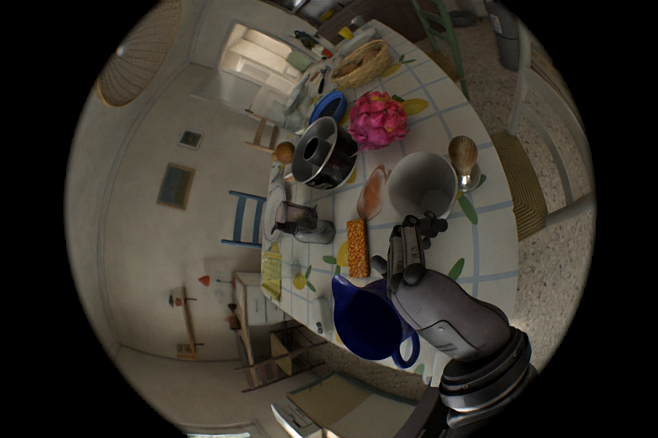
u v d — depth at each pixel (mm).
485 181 149
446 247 185
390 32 330
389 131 233
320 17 894
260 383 777
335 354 1065
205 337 970
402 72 285
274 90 2192
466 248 160
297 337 1530
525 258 307
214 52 1102
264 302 1155
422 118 242
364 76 354
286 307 472
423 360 142
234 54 2253
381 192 295
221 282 1283
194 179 1334
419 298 63
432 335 53
